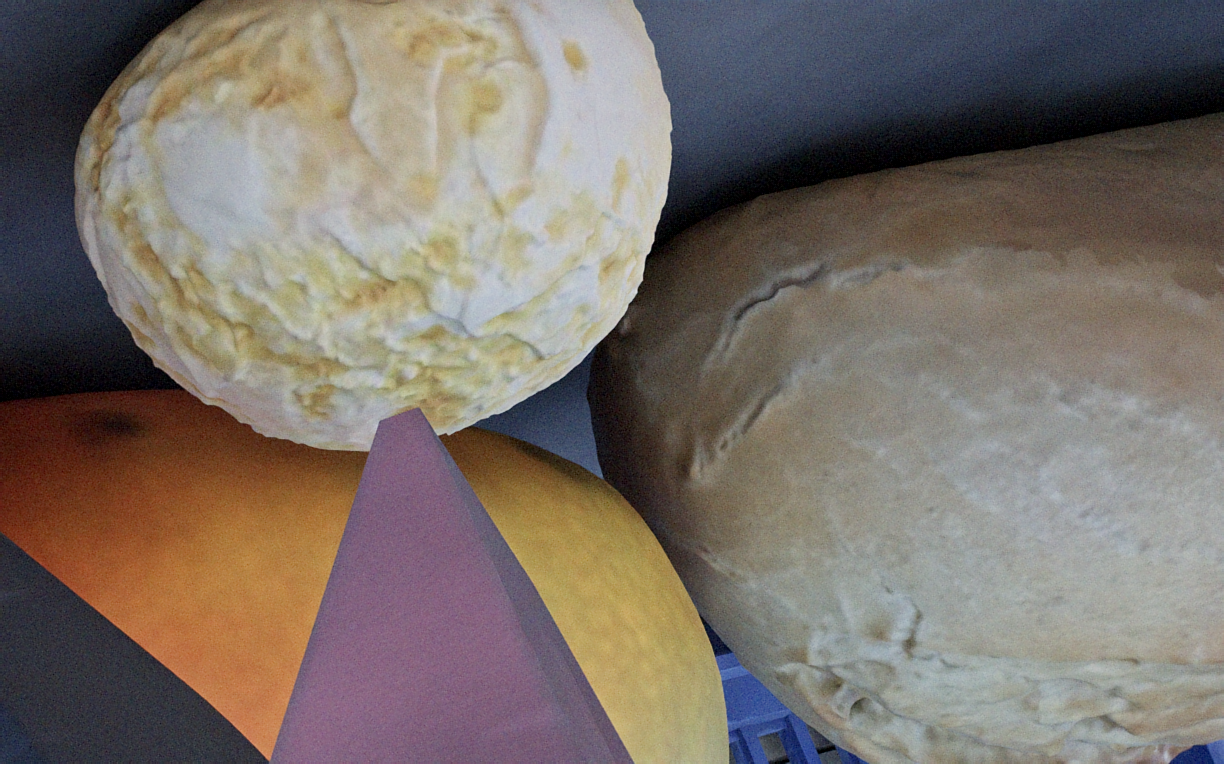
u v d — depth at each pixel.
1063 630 0.360
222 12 0.254
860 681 0.374
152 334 0.264
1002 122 0.398
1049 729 0.376
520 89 0.253
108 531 0.301
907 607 0.363
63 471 0.308
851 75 0.356
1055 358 0.352
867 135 0.381
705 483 0.365
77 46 0.267
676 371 0.364
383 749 0.087
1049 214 0.363
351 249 0.250
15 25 0.258
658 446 0.368
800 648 0.373
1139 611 0.359
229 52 0.252
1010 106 0.393
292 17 0.251
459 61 0.252
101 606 0.295
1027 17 0.362
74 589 0.295
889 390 0.353
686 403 0.363
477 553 0.097
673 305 0.367
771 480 0.360
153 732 0.239
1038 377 0.352
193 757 0.239
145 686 0.243
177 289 0.257
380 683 0.091
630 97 0.261
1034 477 0.352
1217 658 0.365
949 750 0.387
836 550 0.361
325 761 0.088
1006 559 0.356
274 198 0.250
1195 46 0.400
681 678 0.334
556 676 0.093
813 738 0.677
